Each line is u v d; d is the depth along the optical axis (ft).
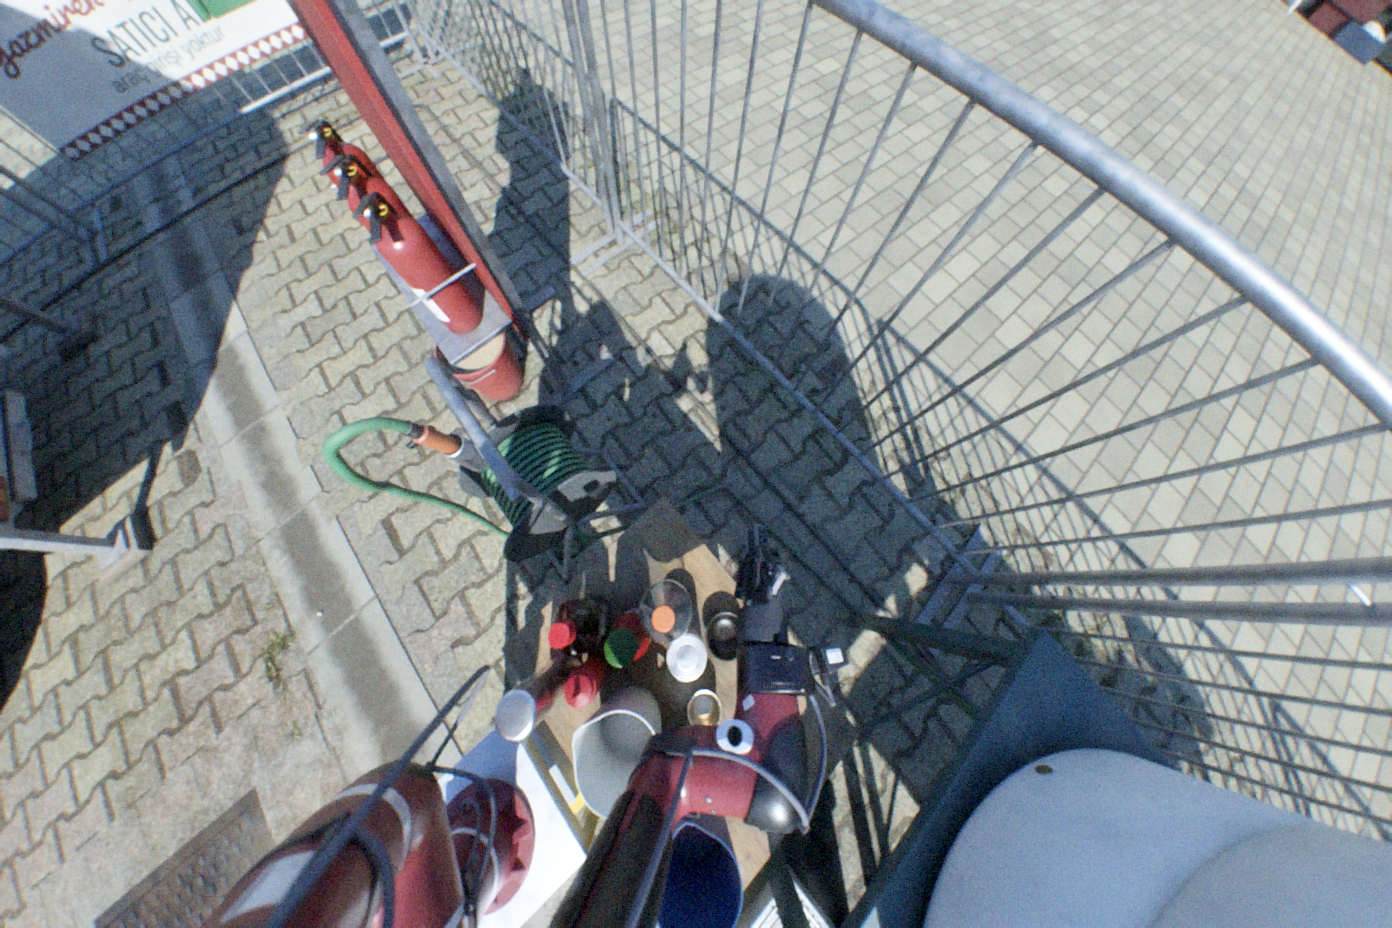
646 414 4.881
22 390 4.663
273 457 4.515
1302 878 0.844
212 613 3.904
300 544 4.197
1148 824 1.201
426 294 2.600
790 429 4.882
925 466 4.795
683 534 2.637
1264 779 3.708
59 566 3.943
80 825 3.162
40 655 3.623
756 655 1.488
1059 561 4.449
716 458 4.714
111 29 4.348
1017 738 1.801
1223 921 0.864
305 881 0.569
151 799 3.301
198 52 5.159
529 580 4.172
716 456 4.722
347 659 3.842
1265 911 0.826
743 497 4.572
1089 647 4.124
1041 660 1.923
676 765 1.341
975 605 4.251
